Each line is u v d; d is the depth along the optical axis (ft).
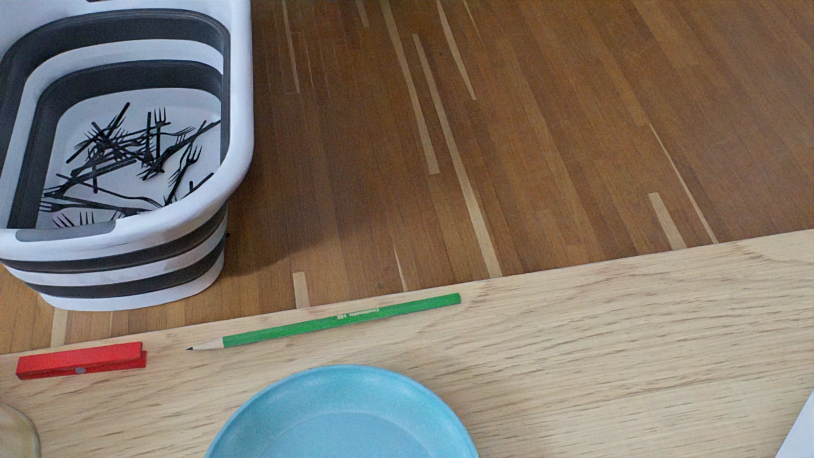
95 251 2.866
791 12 4.858
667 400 1.503
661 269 1.705
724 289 1.673
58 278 3.079
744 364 1.556
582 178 3.927
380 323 1.608
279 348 1.567
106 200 3.784
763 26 4.762
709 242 3.671
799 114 4.253
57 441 1.436
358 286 3.486
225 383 1.516
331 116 4.200
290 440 1.427
